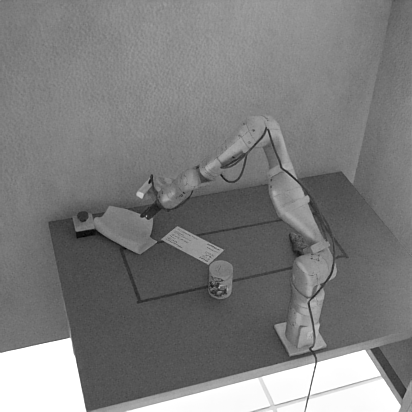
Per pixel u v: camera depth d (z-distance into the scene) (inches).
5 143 83.92
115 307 79.01
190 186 78.16
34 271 99.23
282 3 83.92
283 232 91.24
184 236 89.86
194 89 87.91
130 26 79.32
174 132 91.31
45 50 77.79
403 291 82.67
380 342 77.97
